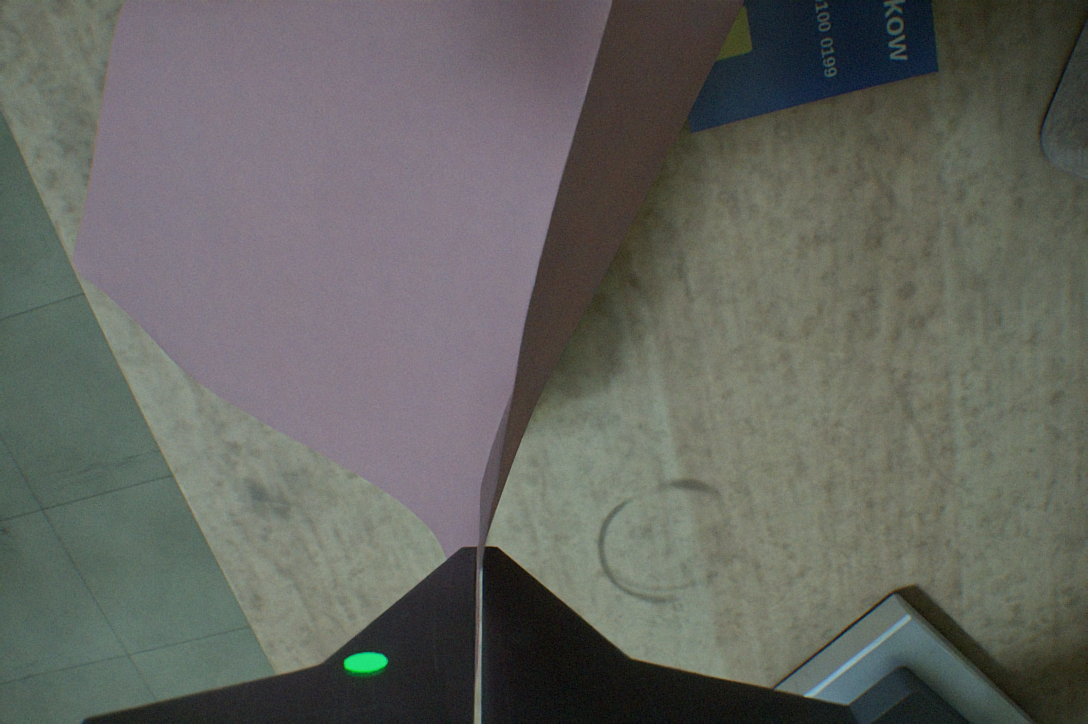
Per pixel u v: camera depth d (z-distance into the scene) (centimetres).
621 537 33.0
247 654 139.0
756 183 27.8
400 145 22.6
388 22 21.2
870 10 25.7
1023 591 35.7
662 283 29.0
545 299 10.9
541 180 22.5
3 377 116.9
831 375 30.8
